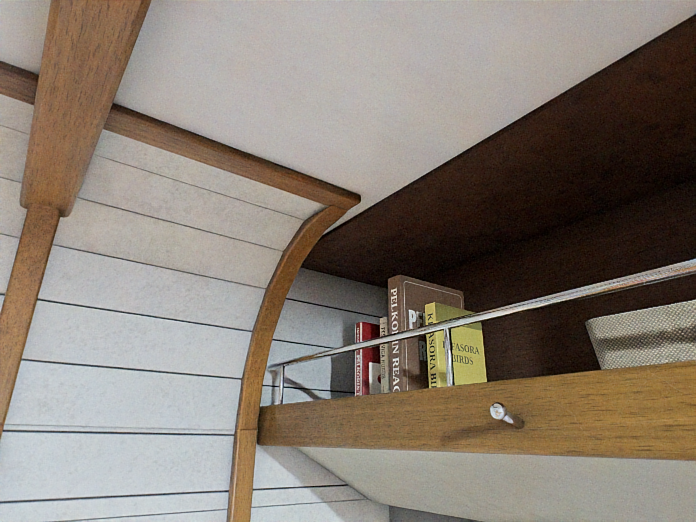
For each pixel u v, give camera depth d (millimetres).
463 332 763
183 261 795
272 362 954
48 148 530
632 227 747
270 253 854
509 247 933
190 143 610
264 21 448
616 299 743
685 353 445
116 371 770
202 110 570
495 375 894
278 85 528
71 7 363
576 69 500
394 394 607
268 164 667
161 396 803
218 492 824
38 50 485
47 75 428
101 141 619
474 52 480
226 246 812
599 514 567
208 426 840
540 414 439
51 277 708
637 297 718
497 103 552
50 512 679
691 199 688
